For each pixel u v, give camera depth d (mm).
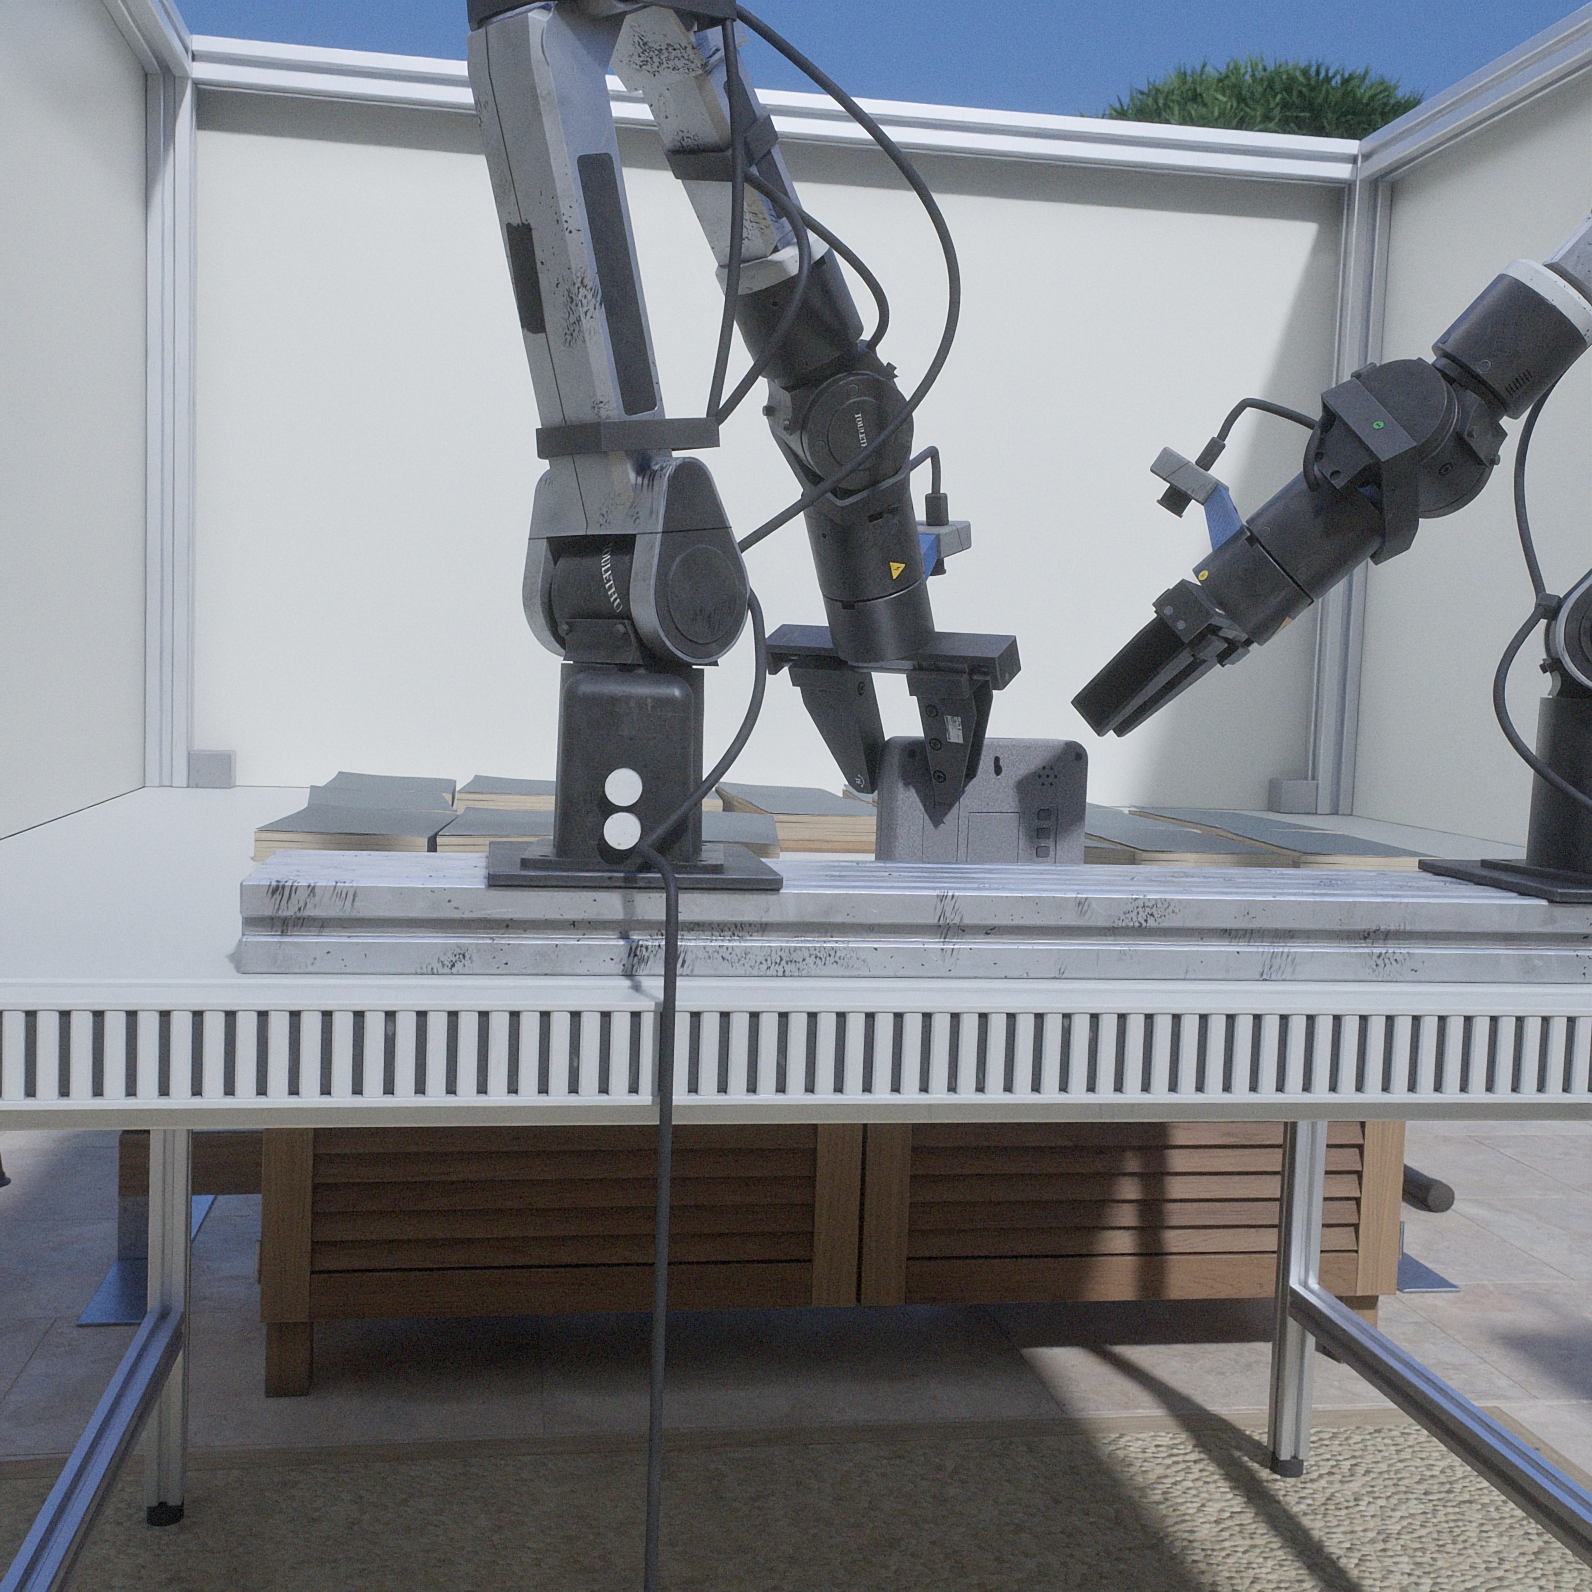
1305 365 1914
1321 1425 2109
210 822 1398
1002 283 1853
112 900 958
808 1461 1962
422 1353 2225
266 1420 2020
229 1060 718
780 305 859
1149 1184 2211
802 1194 2136
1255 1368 2277
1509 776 1629
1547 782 907
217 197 1723
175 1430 1768
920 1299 2165
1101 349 1876
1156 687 969
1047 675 1896
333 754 1783
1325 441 925
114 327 1550
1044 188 1852
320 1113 762
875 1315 2409
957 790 995
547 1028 738
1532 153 1622
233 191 1725
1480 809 1675
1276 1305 1979
